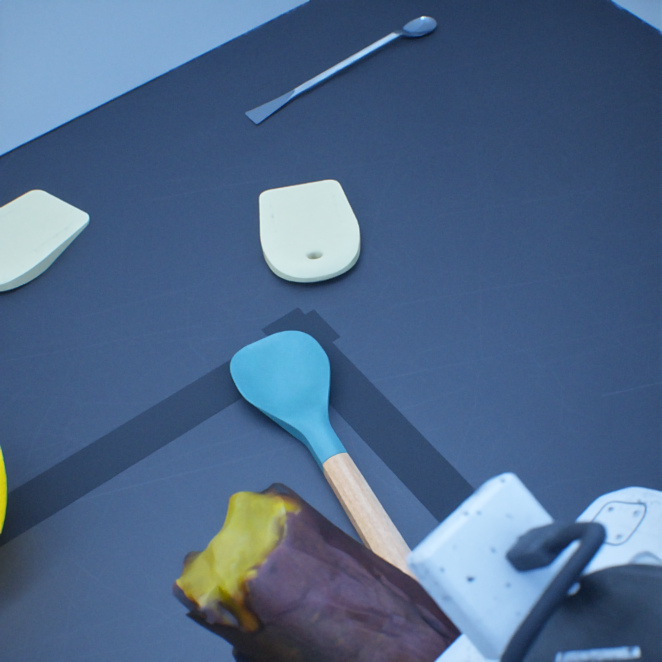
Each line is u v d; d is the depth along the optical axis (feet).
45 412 2.296
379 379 2.288
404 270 2.461
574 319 2.347
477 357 2.305
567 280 2.412
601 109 2.730
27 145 2.794
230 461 2.194
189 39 2.905
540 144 2.671
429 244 2.502
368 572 1.453
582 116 2.720
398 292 2.424
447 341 2.335
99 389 2.322
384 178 2.638
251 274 2.485
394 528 2.031
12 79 2.661
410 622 1.431
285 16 3.038
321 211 2.553
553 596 0.880
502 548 1.000
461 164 2.648
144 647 1.974
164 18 2.816
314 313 2.404
